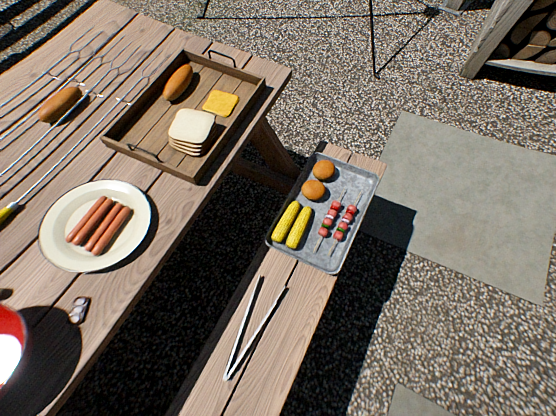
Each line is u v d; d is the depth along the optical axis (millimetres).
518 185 1779
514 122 1969
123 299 792
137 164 960
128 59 1145
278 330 1050
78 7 2408
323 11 2422
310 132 1952
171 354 1427
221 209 1729
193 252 1625
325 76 2147
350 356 1421
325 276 1125
